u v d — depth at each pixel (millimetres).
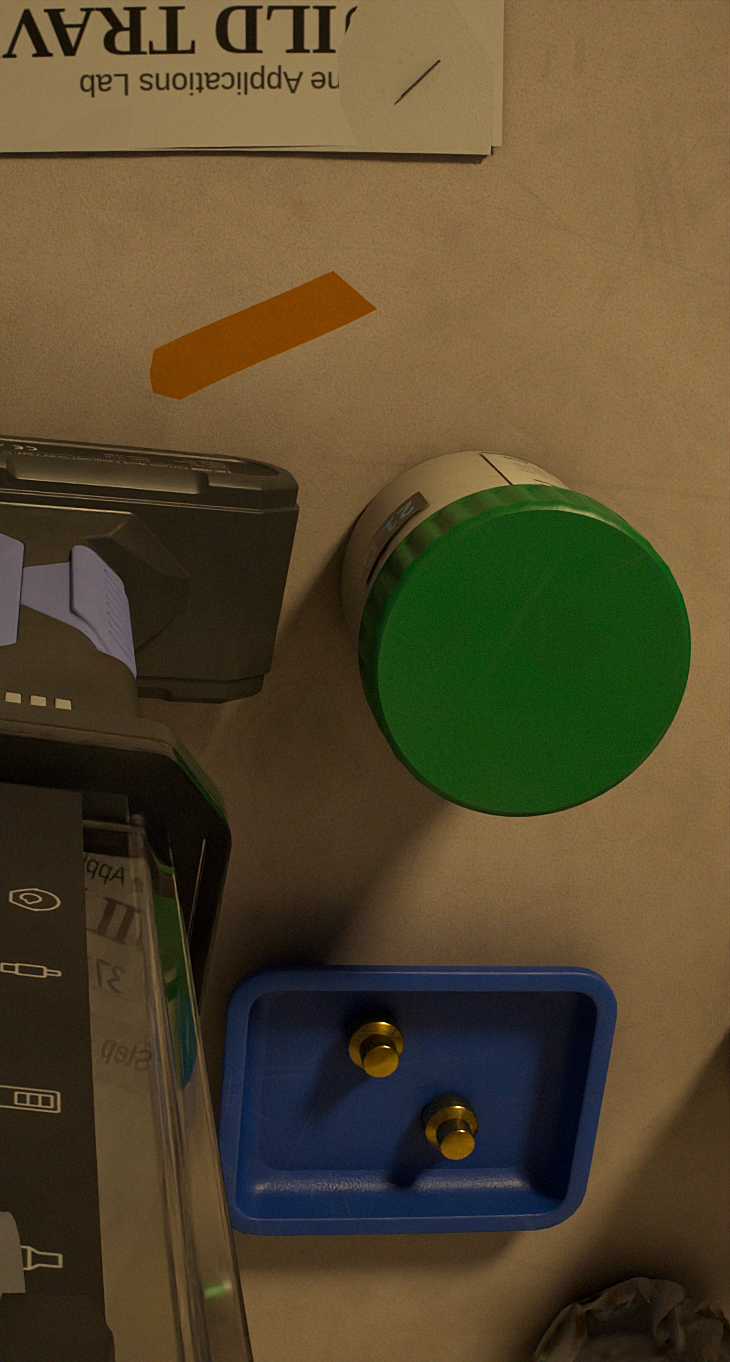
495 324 401
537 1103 465
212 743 423
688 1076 473
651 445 416
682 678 367
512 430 410
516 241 396
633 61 386
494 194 392
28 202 377
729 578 429
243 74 374
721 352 411
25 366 388
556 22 381
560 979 439
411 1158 465
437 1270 481
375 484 409
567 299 402
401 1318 485
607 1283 492
